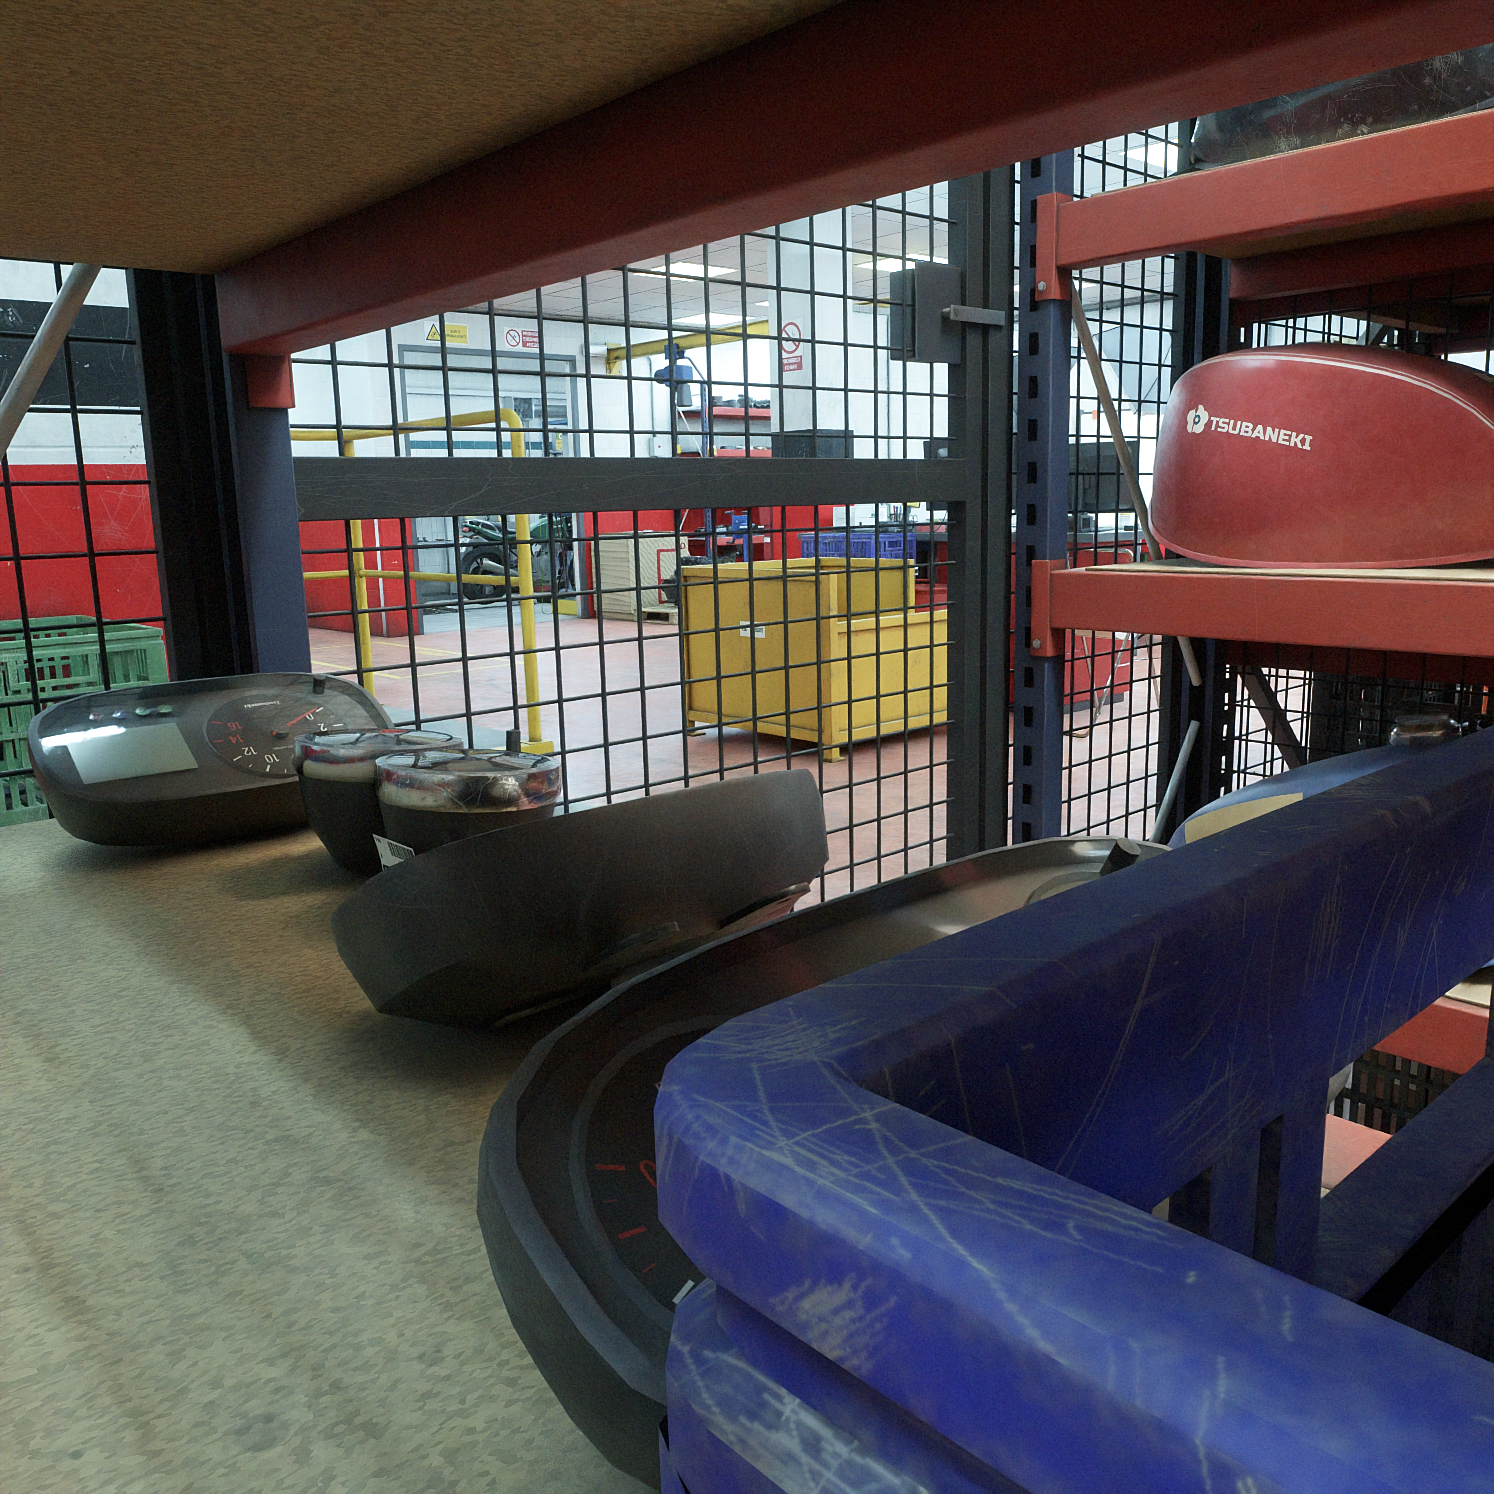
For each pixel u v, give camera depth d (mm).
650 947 432
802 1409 83
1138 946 117
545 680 7855
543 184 550
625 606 11692
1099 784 4656
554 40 436
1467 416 1243
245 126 521
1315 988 145
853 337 7741
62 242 726
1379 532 1327
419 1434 262
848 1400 80
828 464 1355
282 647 909
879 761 1487
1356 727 2054
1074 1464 61
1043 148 402
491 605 14029
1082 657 1753
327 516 993
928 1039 97
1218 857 140
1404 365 1276
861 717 5273
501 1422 265
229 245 751
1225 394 1359
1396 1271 177
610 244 534
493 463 1085
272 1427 265
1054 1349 62
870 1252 71
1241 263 1703
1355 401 1283
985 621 1568
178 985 519
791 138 438
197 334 906
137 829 699
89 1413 270
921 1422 75
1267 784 1444
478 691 7458
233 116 508
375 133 537
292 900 630
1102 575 1469
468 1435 262
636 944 406
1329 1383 57
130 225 690
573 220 538
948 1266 67
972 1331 65
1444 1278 201
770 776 488
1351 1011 153
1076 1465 61
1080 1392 61
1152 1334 61
